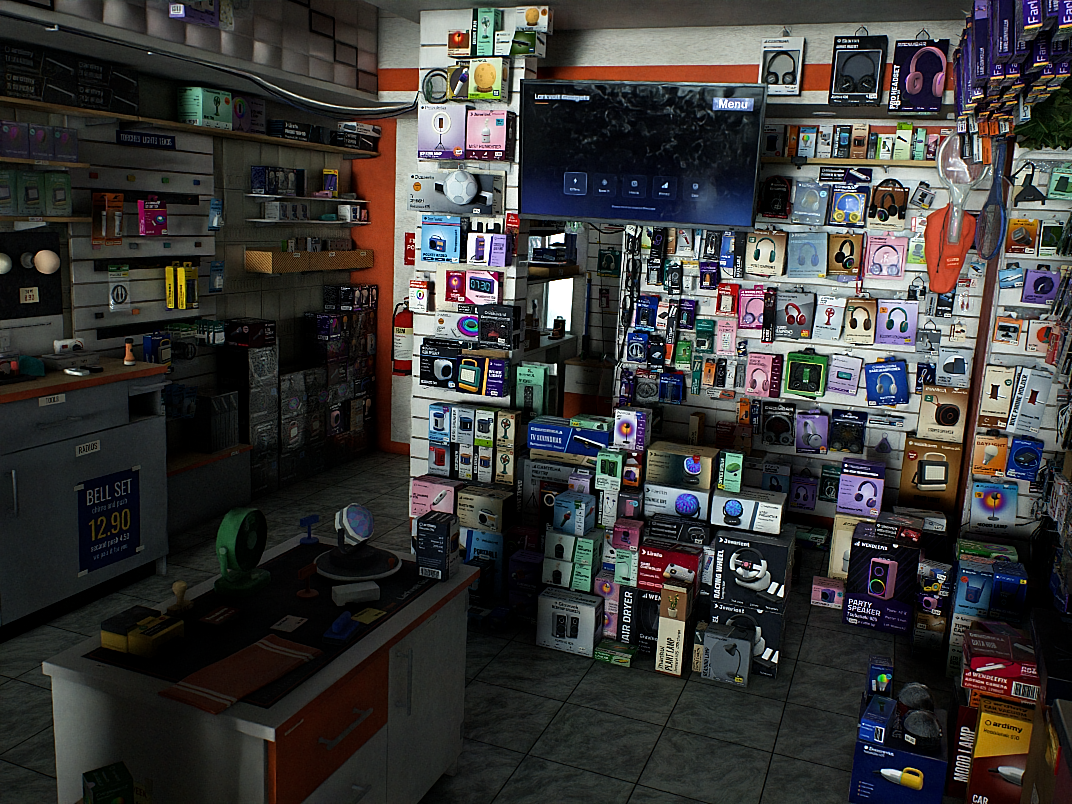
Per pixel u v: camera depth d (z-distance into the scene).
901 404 4.687
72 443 3.390
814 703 3.136
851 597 3.751
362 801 2.102
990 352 3.959
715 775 2.700
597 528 3.574
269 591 2.310
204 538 4.381
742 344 4.927
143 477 3.737
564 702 3.064
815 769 2.754
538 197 3.833
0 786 2.492
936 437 4.435
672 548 3.352
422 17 4.144
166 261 4.435
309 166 5.436
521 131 3.767
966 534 4.126
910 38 3.894
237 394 4.773
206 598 2.252
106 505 3.573
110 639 1.968
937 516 3.866
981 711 2.497
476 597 3.778
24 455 3.206
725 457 3.400
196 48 3.606
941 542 3.808
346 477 5.473
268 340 4.914
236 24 3.799
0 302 3.647
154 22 3.399
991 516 3.968
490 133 3.991
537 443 3.813
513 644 3.458
